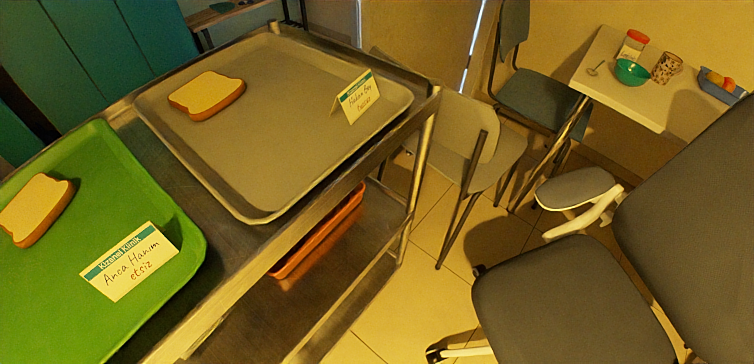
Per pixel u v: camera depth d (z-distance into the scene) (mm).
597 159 1519
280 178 342
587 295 606
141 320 217
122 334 226
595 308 587
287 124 402
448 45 1387
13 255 262
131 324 233
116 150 368
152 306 225
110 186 331
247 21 2126
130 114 427
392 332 1010
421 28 1113
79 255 271
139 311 241
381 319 1038
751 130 371
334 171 353
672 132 621
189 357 511
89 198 319
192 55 1532
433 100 416
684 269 485
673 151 1185
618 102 684
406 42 1090
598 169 596
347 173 323
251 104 431
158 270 267
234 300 266
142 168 322
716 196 432
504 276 639
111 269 234
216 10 1727
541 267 652
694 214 468
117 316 236
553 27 1262
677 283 500
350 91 387
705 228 449
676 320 518
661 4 885
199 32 1882
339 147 375
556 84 1229
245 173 347
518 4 1034
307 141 381
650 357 514
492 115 521
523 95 1163
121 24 1143
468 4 1302
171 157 365
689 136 617
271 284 612
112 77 1242
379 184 763
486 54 1608
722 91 734
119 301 245
